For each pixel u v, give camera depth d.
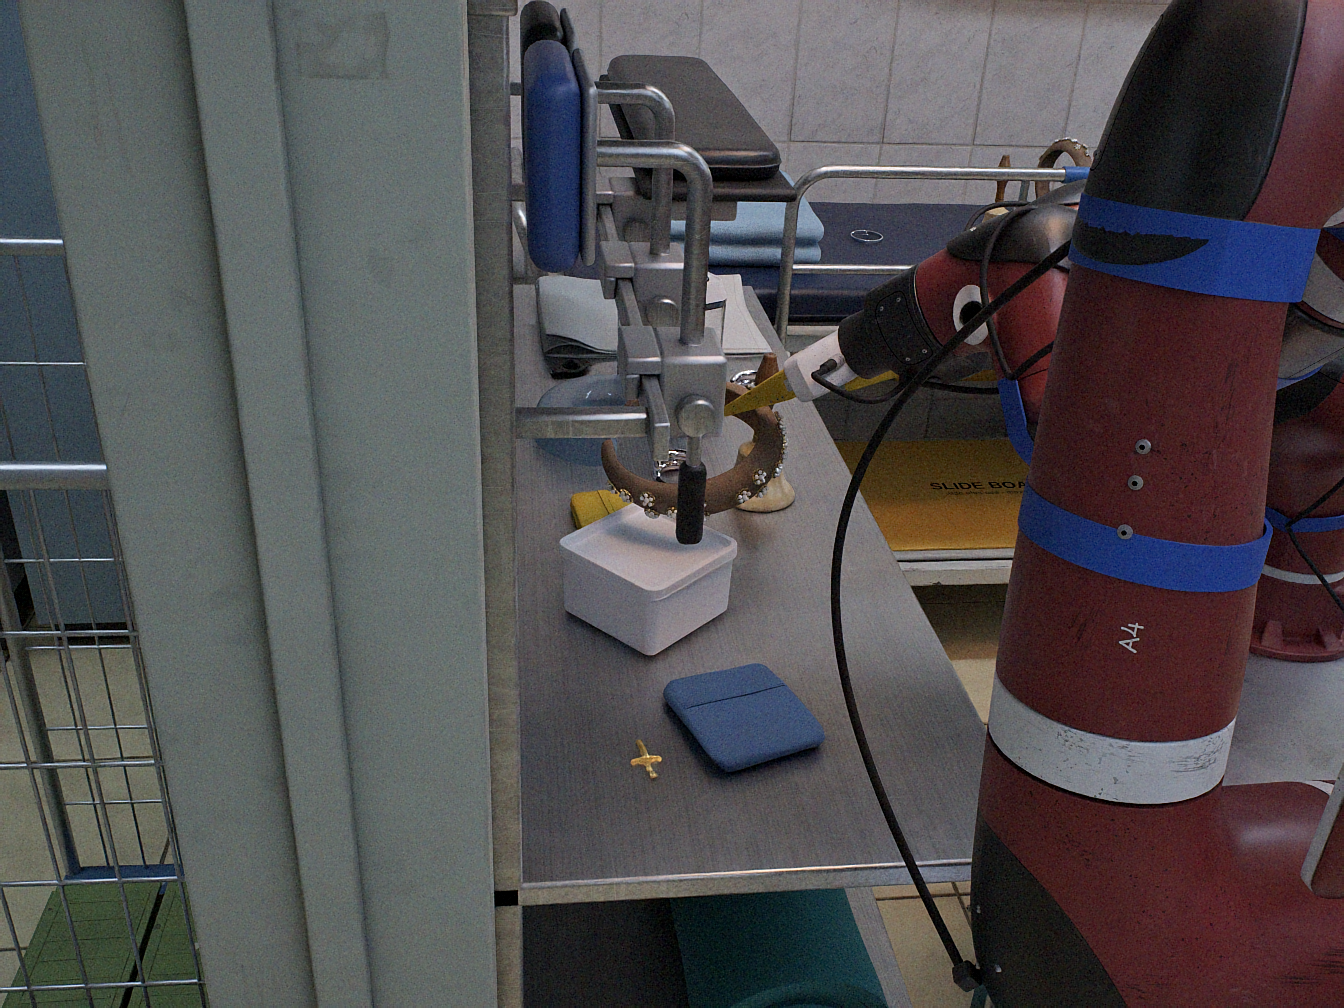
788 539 1.238
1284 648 1.405
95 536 2.315
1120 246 0.483
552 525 1.241
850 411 2.970
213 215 0.493
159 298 0.518
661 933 1.250
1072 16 2.585
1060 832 0.551
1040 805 0.554
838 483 1.350
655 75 1.418
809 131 2.636
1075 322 0.513
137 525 0.567
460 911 0.707
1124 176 0.483
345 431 0.557
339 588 0.596
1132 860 0.544
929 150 2.686
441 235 0.519
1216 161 0.452
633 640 1.049
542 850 0.849
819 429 1.470
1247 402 0.476
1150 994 0.560
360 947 0.695
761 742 0.934
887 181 2.708
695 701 0.972
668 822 0.878
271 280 0.508
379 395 0.550
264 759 0.639
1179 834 0.544
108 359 0.528
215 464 0.557
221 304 0.523
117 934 1.611
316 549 0.570
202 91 0.470
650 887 0.833
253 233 0.498
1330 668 1.392
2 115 1.947
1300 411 1.262
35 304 2.095
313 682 0.606
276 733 0.632
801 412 1.511
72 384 2.170
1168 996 0.560
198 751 0.632
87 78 0.474
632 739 0.956
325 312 0.529
